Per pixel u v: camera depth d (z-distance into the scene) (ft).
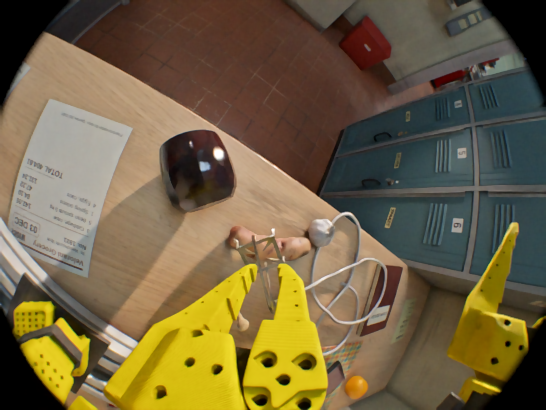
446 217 1.606
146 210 0.673
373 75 5.441
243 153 0.866
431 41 3.411
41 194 0.437
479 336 0.173
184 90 2.764
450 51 3.285
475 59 2.893
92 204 0.559
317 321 1.118
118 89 0.575
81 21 1.393
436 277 1.646
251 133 3.398
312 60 4.080
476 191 1.380
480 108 1.510
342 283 1.192
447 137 1.896
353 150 3.624
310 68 4.048
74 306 0.470
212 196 0.558
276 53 3.585
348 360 1.341
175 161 0.509
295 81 3.840
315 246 1.090
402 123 2.732
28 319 0.266
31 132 0.387
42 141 0.422
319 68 4.194
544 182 0.718
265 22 3.410
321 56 4.234
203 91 2.923
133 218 0.648
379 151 2.967
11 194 0.352
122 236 0.626
